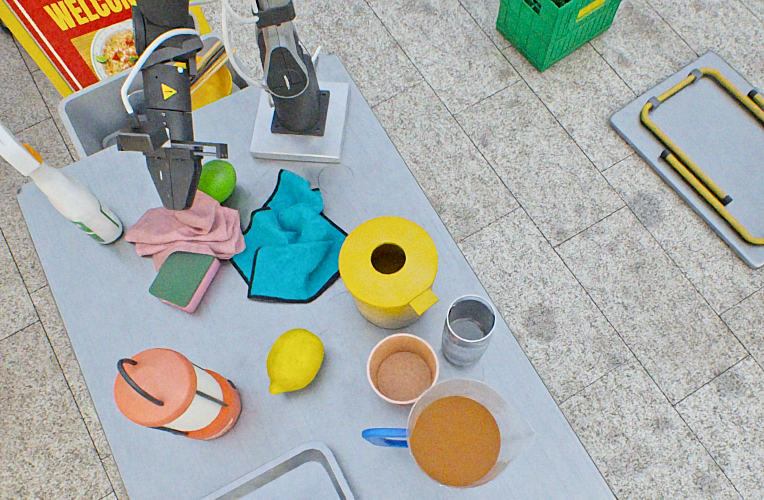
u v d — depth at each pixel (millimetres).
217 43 1105
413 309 717
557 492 712
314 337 718
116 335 779
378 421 741
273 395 752
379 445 661
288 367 693
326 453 699
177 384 580
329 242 790
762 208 1659
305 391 753
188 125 702
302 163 861
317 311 788
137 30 634
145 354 592
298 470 721
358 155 865
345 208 837
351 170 857
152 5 607
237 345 773
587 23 1762
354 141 872
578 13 1676
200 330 780
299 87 750
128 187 850
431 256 685
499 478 718
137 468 724
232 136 876
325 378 759
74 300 795
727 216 1629
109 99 1159
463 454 610
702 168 1701
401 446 674
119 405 578
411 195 843
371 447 731
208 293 797
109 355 770
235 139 875
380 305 668
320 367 763
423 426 619
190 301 768
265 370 763
